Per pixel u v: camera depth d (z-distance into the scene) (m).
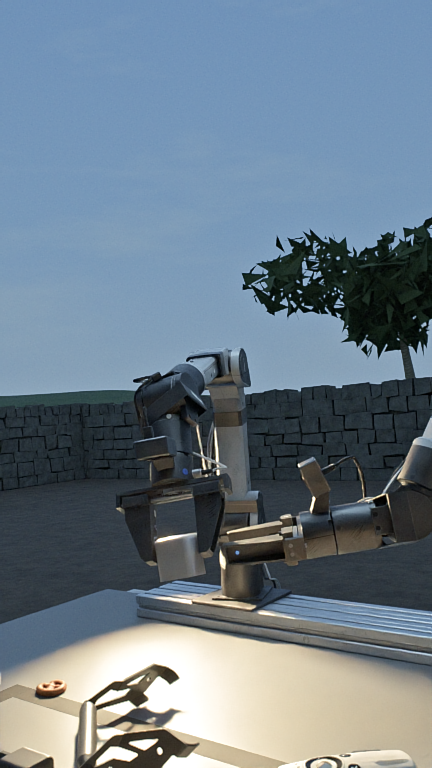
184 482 0.901
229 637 1.167
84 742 0.770
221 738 0.808
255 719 0.852
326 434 11.400
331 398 11.373
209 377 1.092
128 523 0.895
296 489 10.412
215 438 1.250
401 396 10.683
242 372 1.185
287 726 0.829
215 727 0.837
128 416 13.972
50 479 13.883
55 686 0.979
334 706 0.876
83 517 8.798
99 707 0.883
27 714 0.907
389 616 1.096
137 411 0.967
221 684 0.968
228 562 0.830
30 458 13.572
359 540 0.831
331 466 0.864
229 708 0.889
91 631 1.246
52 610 1.400
